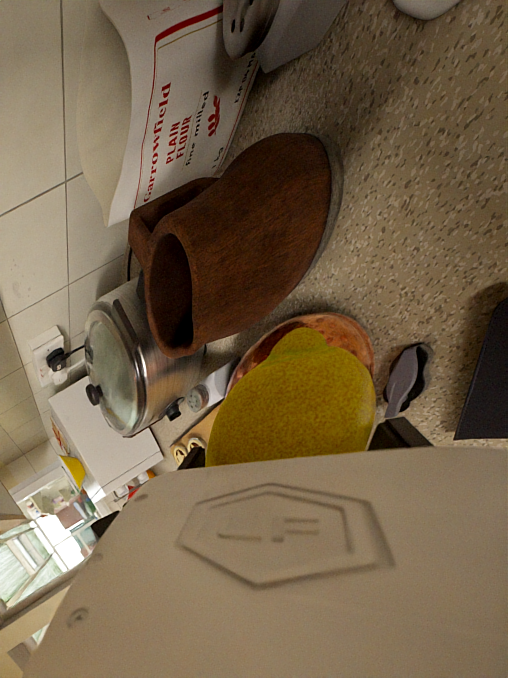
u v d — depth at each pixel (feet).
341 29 0.595
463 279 0.637
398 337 0.786
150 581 0.167
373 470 0.187
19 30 0.702
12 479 3.915
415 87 0.559
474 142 0.539
